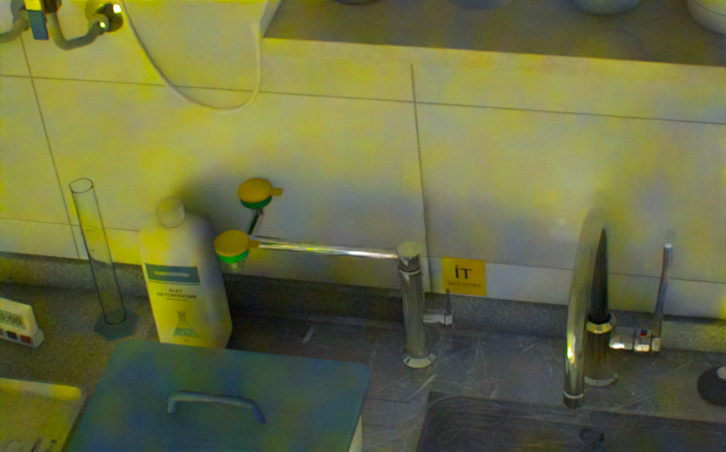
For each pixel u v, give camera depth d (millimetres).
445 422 2140
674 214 2021
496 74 1942
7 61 2101
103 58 2062
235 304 2280
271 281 2241
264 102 2051
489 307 2174
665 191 2000
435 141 2030
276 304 2261
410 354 2158
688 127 1929
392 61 1687
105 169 2188
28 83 2118
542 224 2080
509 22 1689
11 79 2120
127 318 2266
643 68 1623
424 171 2066
